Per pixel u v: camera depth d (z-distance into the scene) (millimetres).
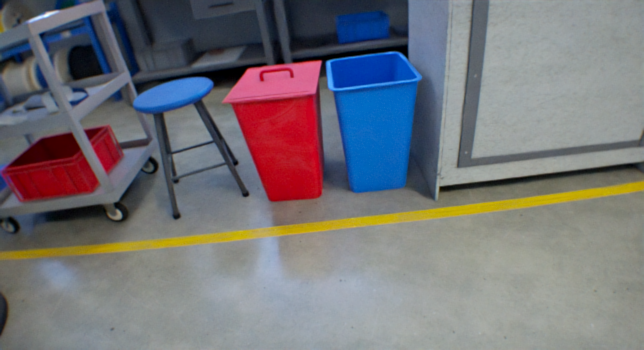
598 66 943
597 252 934
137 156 1518
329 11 2897
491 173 1159
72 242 1259
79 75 2684
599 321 761
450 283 927
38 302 1012
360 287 952
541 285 877
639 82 972
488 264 962
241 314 922
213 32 2953
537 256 959
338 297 933
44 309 986
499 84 974
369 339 821
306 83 1105
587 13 854
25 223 1407
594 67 945
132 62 3009
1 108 1358
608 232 989
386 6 2888
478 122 1044
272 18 2835
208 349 842
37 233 1333
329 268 1022
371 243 1087
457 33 888
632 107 1024
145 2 2766
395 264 1005
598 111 1031
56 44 2897
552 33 888
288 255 1086
